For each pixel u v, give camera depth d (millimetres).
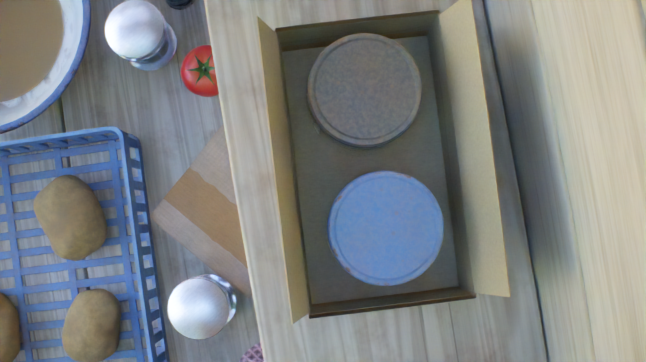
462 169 490
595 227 409
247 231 552
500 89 567
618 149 358
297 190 541
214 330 872
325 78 472
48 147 979
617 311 394
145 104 999
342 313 499
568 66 408
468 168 481
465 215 493
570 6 388
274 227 552
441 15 495
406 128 470
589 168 404
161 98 1000
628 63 329
